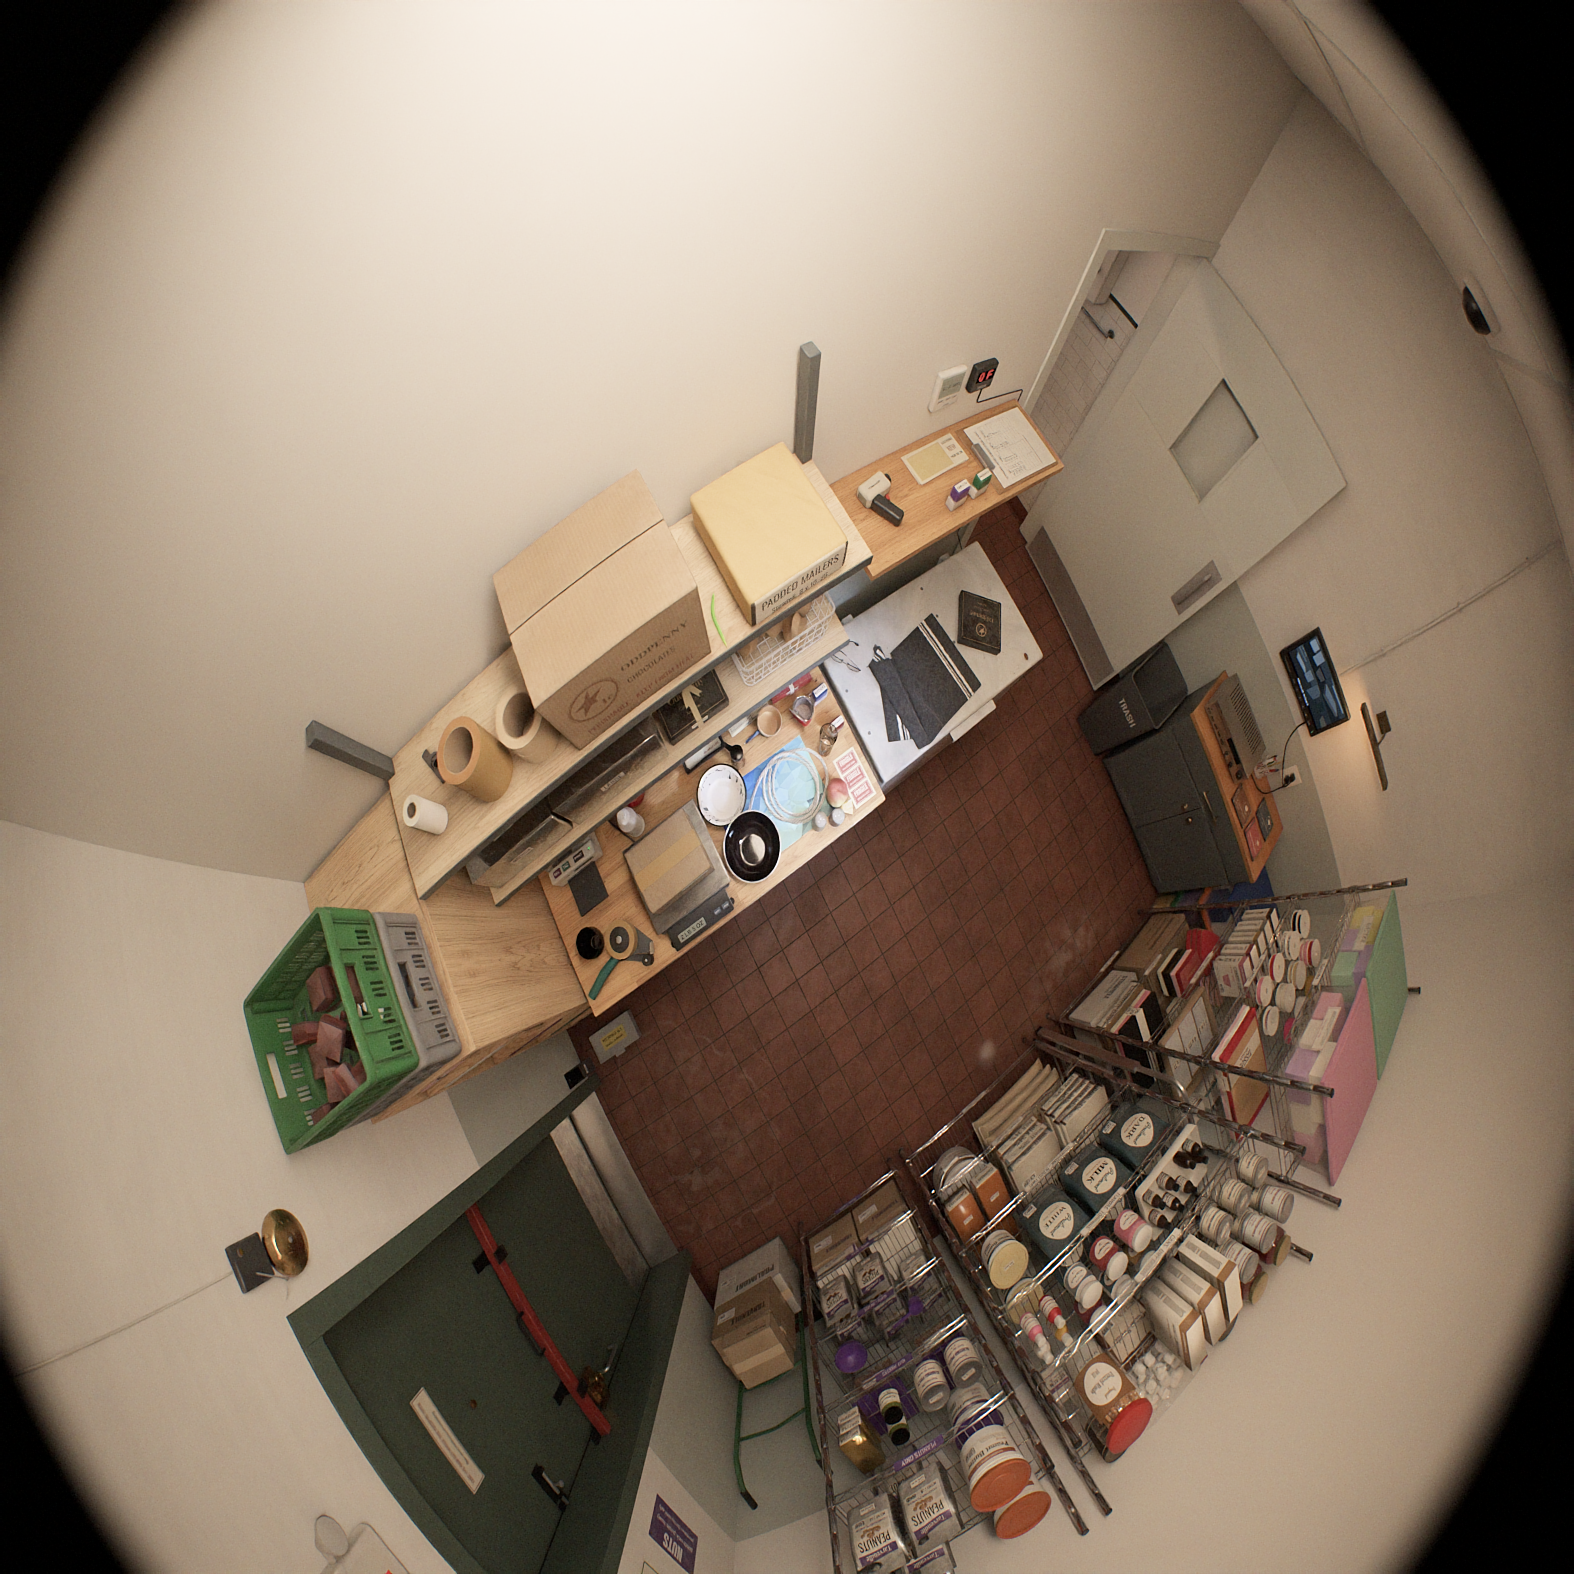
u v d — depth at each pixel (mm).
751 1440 1628
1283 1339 559
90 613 205
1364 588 941
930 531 1301
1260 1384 524
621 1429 1222
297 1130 693
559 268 486
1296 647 1362
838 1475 1265
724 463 1031
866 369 996
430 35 141
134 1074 336
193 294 143
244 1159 542
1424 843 867
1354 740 1202
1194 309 1108
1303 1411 341
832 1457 1363
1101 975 2592
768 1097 2523
